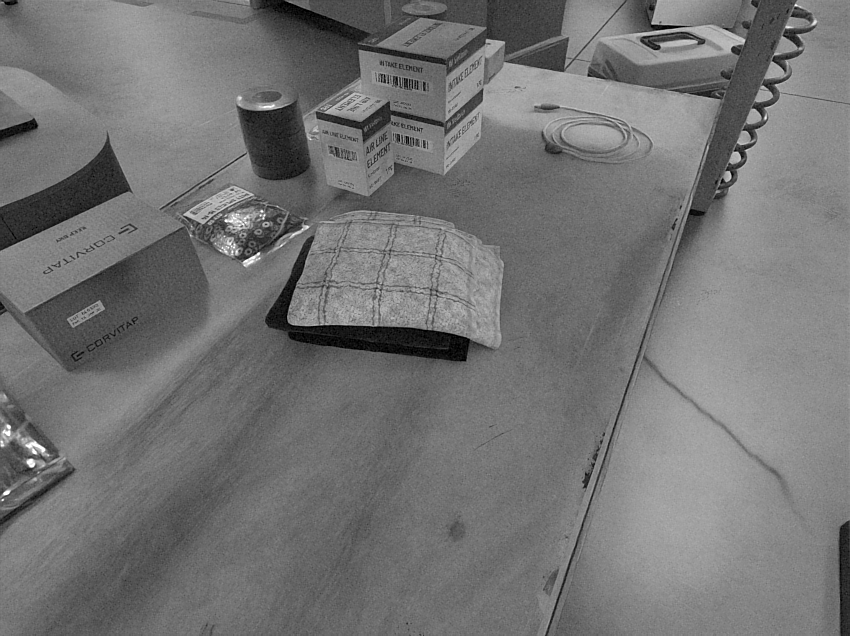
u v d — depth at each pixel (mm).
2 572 364
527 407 454
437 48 638
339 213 661
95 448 431
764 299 863
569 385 470
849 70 1521
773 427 694
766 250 952
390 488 404
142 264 498
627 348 500
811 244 962
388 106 657
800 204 1052
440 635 334
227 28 1844
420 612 344
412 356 496
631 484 641
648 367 767
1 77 773
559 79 946
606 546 589
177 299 546
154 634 336
